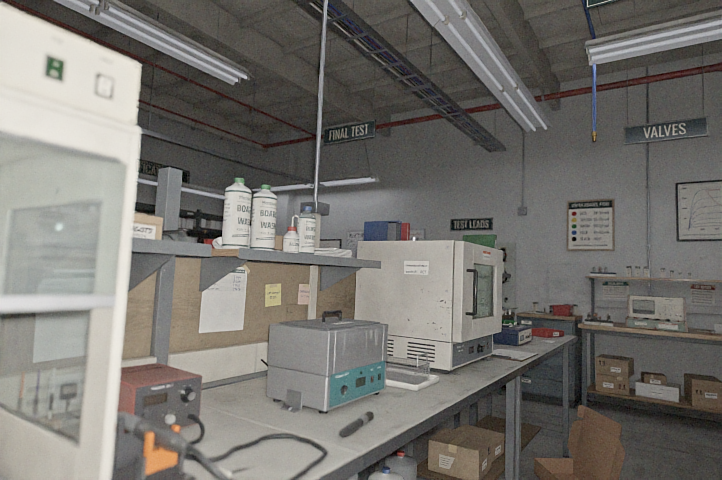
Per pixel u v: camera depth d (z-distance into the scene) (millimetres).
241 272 1739
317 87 5498
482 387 1681
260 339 1819
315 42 4746
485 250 2107
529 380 4966
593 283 5183
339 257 1775
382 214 6901
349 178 6500
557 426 4130
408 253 2011
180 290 1521
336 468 925
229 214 1456
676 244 4828
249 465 920
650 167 5024
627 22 4239
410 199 6657
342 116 7152
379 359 1496
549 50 4874
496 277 2246
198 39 4863
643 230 5005
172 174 1477
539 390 4902
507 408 2216
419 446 3493
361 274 2138
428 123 6609
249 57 4597
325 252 1871
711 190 4697
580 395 5117
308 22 4523
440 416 1352
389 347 2018
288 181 7249
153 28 3211
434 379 1693
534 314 5001
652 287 4910
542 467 2972
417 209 6577
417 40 4773
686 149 4858
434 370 1918
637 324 4420
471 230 6091
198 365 1533
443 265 1913
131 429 870
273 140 8099
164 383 1068
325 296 2171
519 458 2269
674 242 4839
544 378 4886
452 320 1882
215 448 1000
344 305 2300
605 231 5199
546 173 5629
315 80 5468
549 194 5586
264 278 1841
